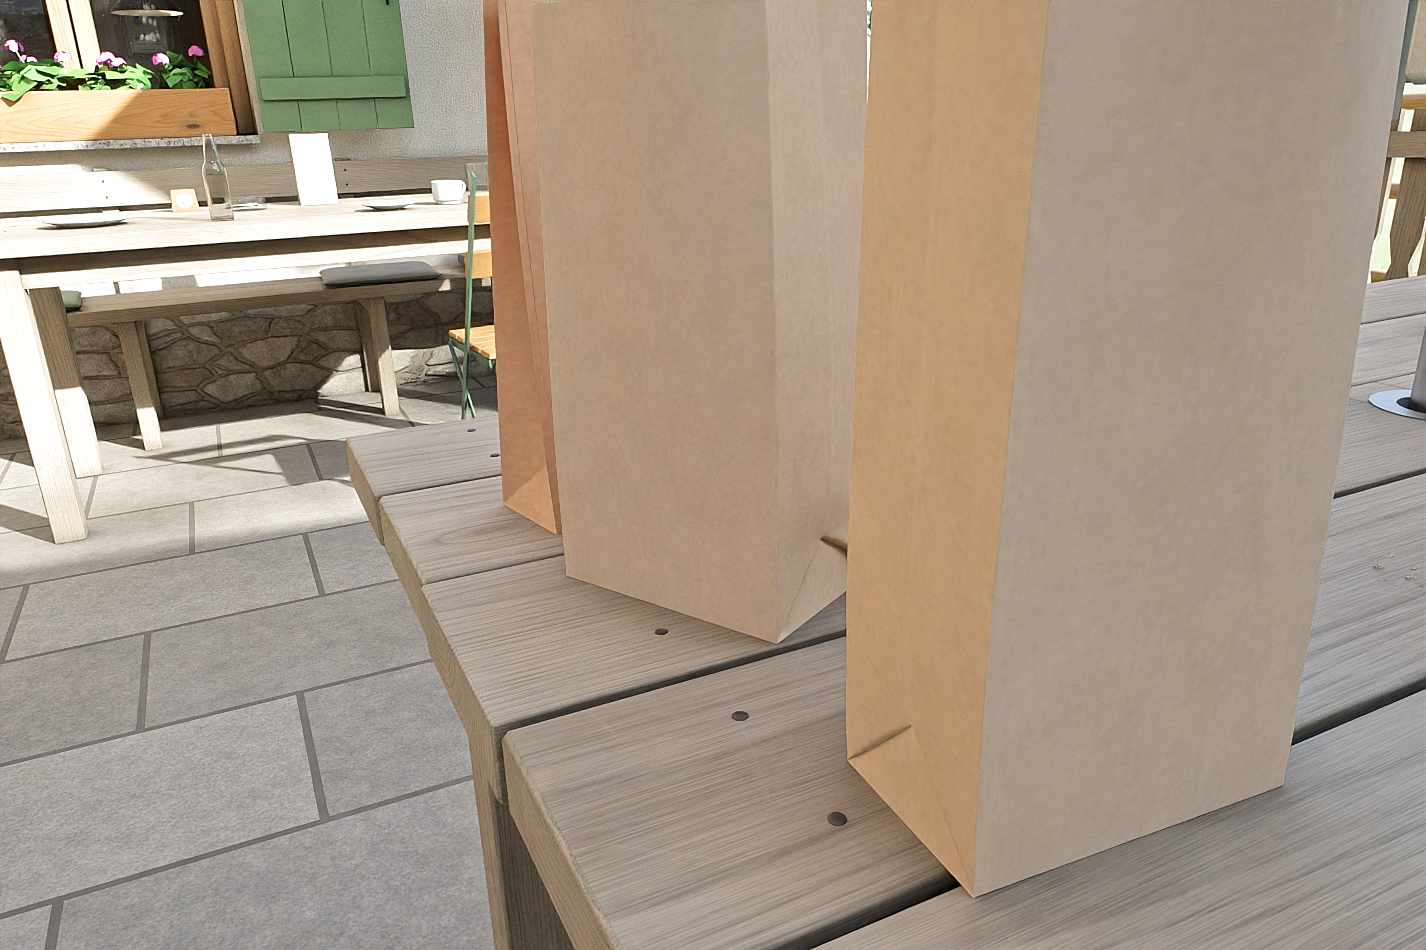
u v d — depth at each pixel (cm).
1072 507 27.0
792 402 42.3
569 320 47.0
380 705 178.6
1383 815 33.4
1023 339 24.8
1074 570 27.7
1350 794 34.5
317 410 363.9
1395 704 39.5
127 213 288.4
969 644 28.3
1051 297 24.7
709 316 41.7
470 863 140.1
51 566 239.8
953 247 26.4
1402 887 30.4
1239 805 34.1
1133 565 28.5
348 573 231.4
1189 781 32.8
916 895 31.2
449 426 78.8
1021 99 23.4
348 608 214.7
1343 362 29.6
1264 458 28.9
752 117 38.3
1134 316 25.5
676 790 35.6
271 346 368.1
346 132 358.8
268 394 372.5
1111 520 27.6
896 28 27.3
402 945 126.5
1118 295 25.2
